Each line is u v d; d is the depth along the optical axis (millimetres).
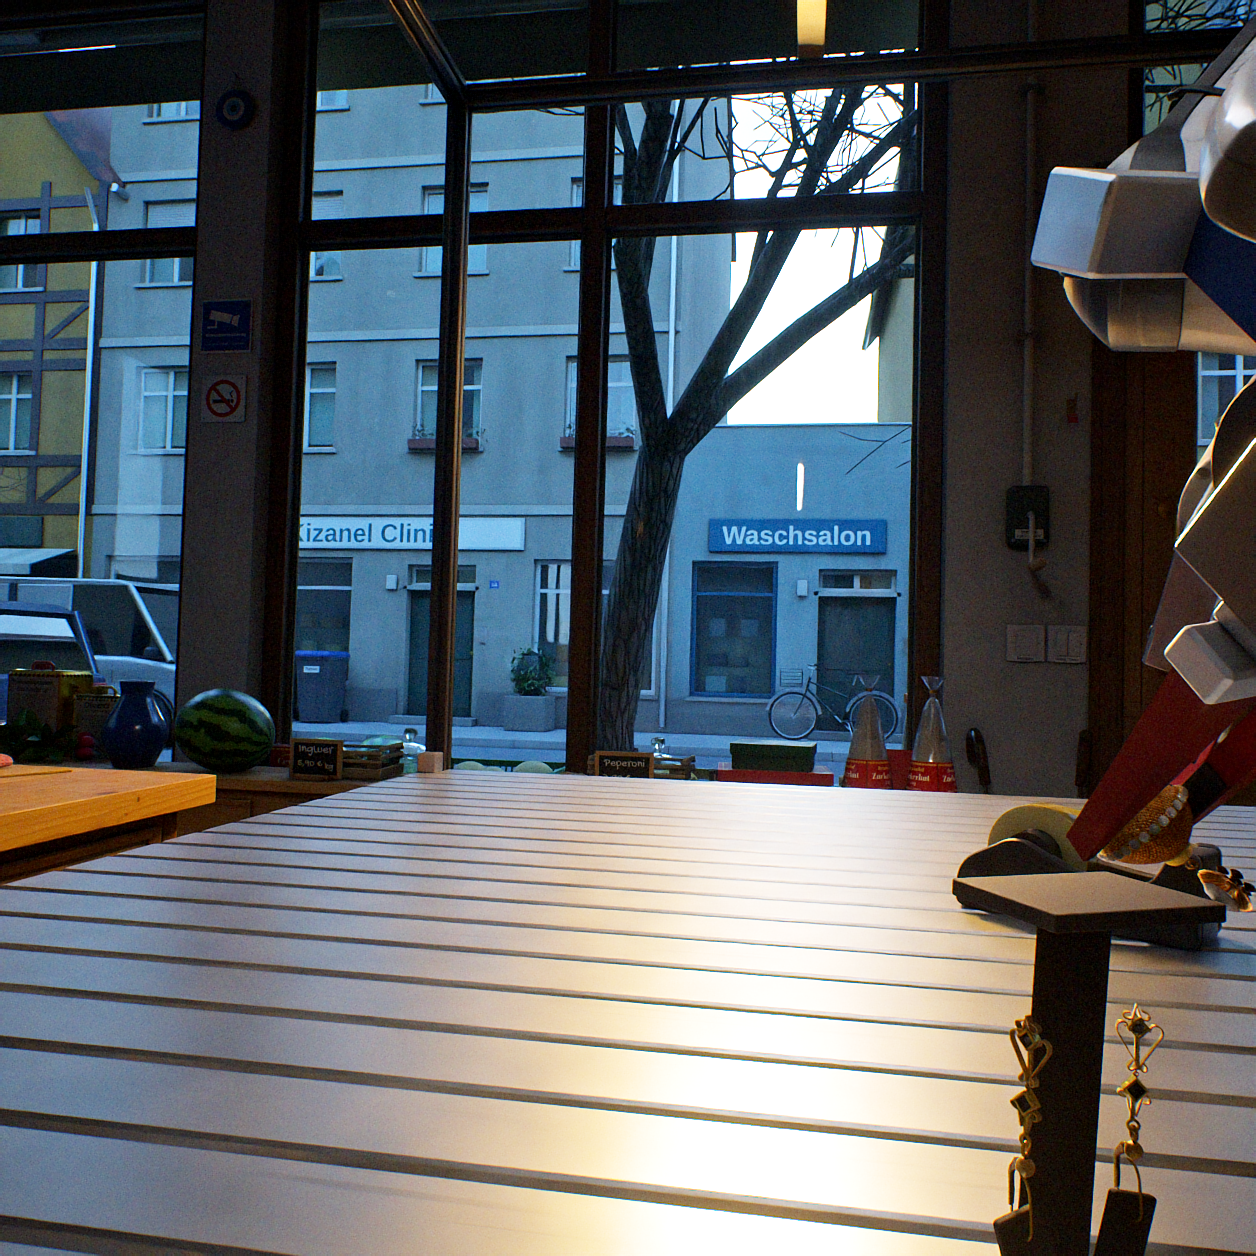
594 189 2666
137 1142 326
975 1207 300
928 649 2477
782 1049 420
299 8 2830
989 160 2430
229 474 2727
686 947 568
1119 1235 230
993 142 2431
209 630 2718
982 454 2405
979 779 2270
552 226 2678
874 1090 382
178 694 2725
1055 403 2382
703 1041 427
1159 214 260
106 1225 279
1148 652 424
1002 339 2408
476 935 581
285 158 2818
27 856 844
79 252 2923
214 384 2741
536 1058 404
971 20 2451
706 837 936
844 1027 448
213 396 2740
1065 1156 234
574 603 2626
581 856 826
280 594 2763
